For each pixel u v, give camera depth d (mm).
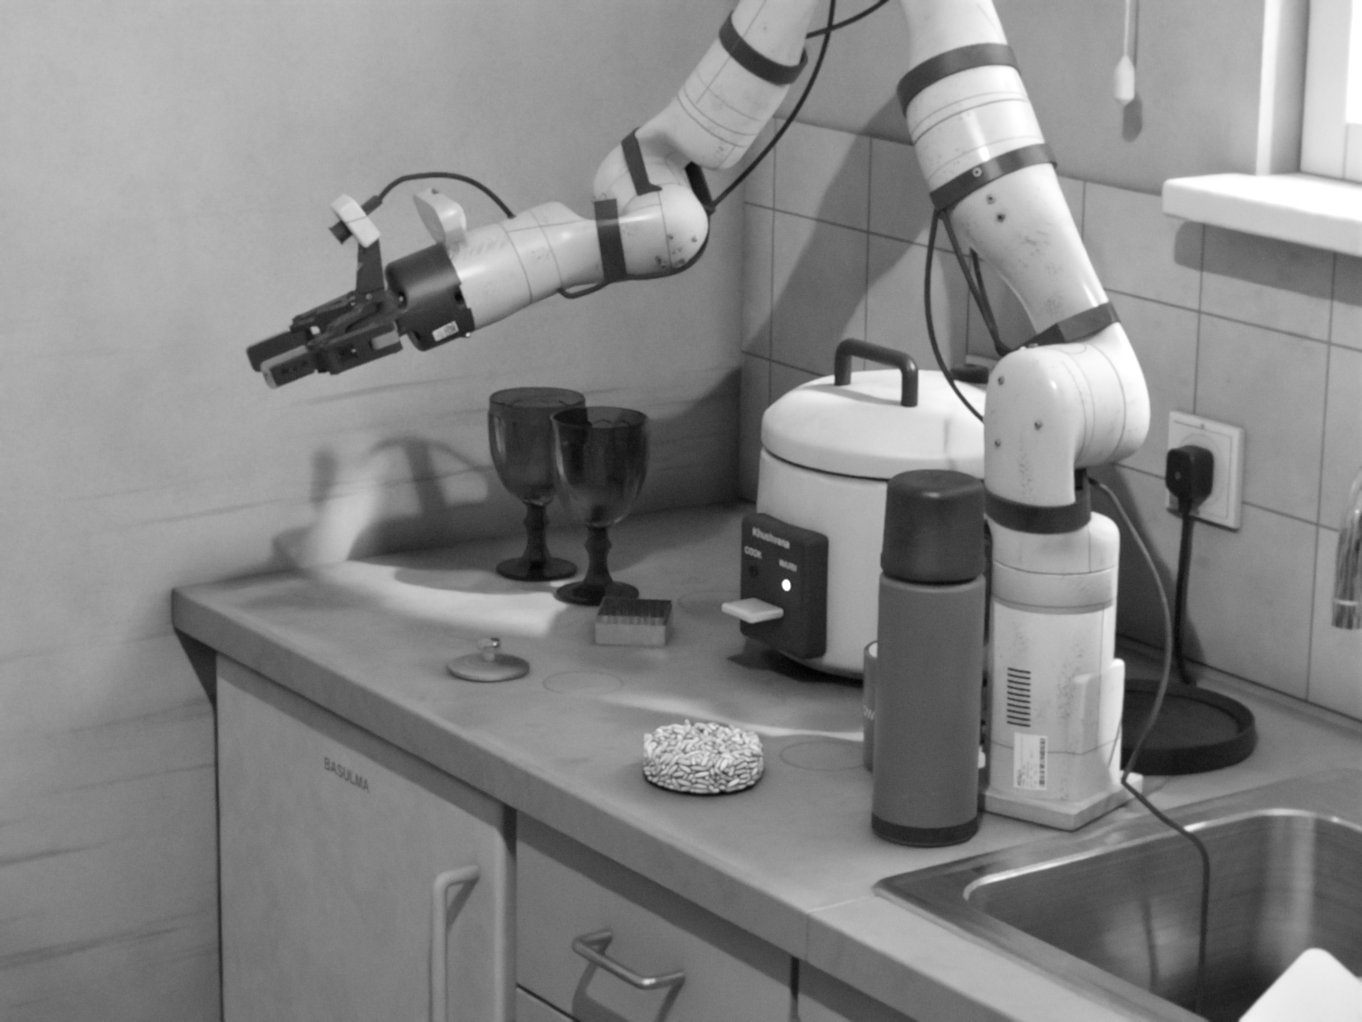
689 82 2644
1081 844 2456
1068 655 2482
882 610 2431
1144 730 2515
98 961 3127
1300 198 2676
